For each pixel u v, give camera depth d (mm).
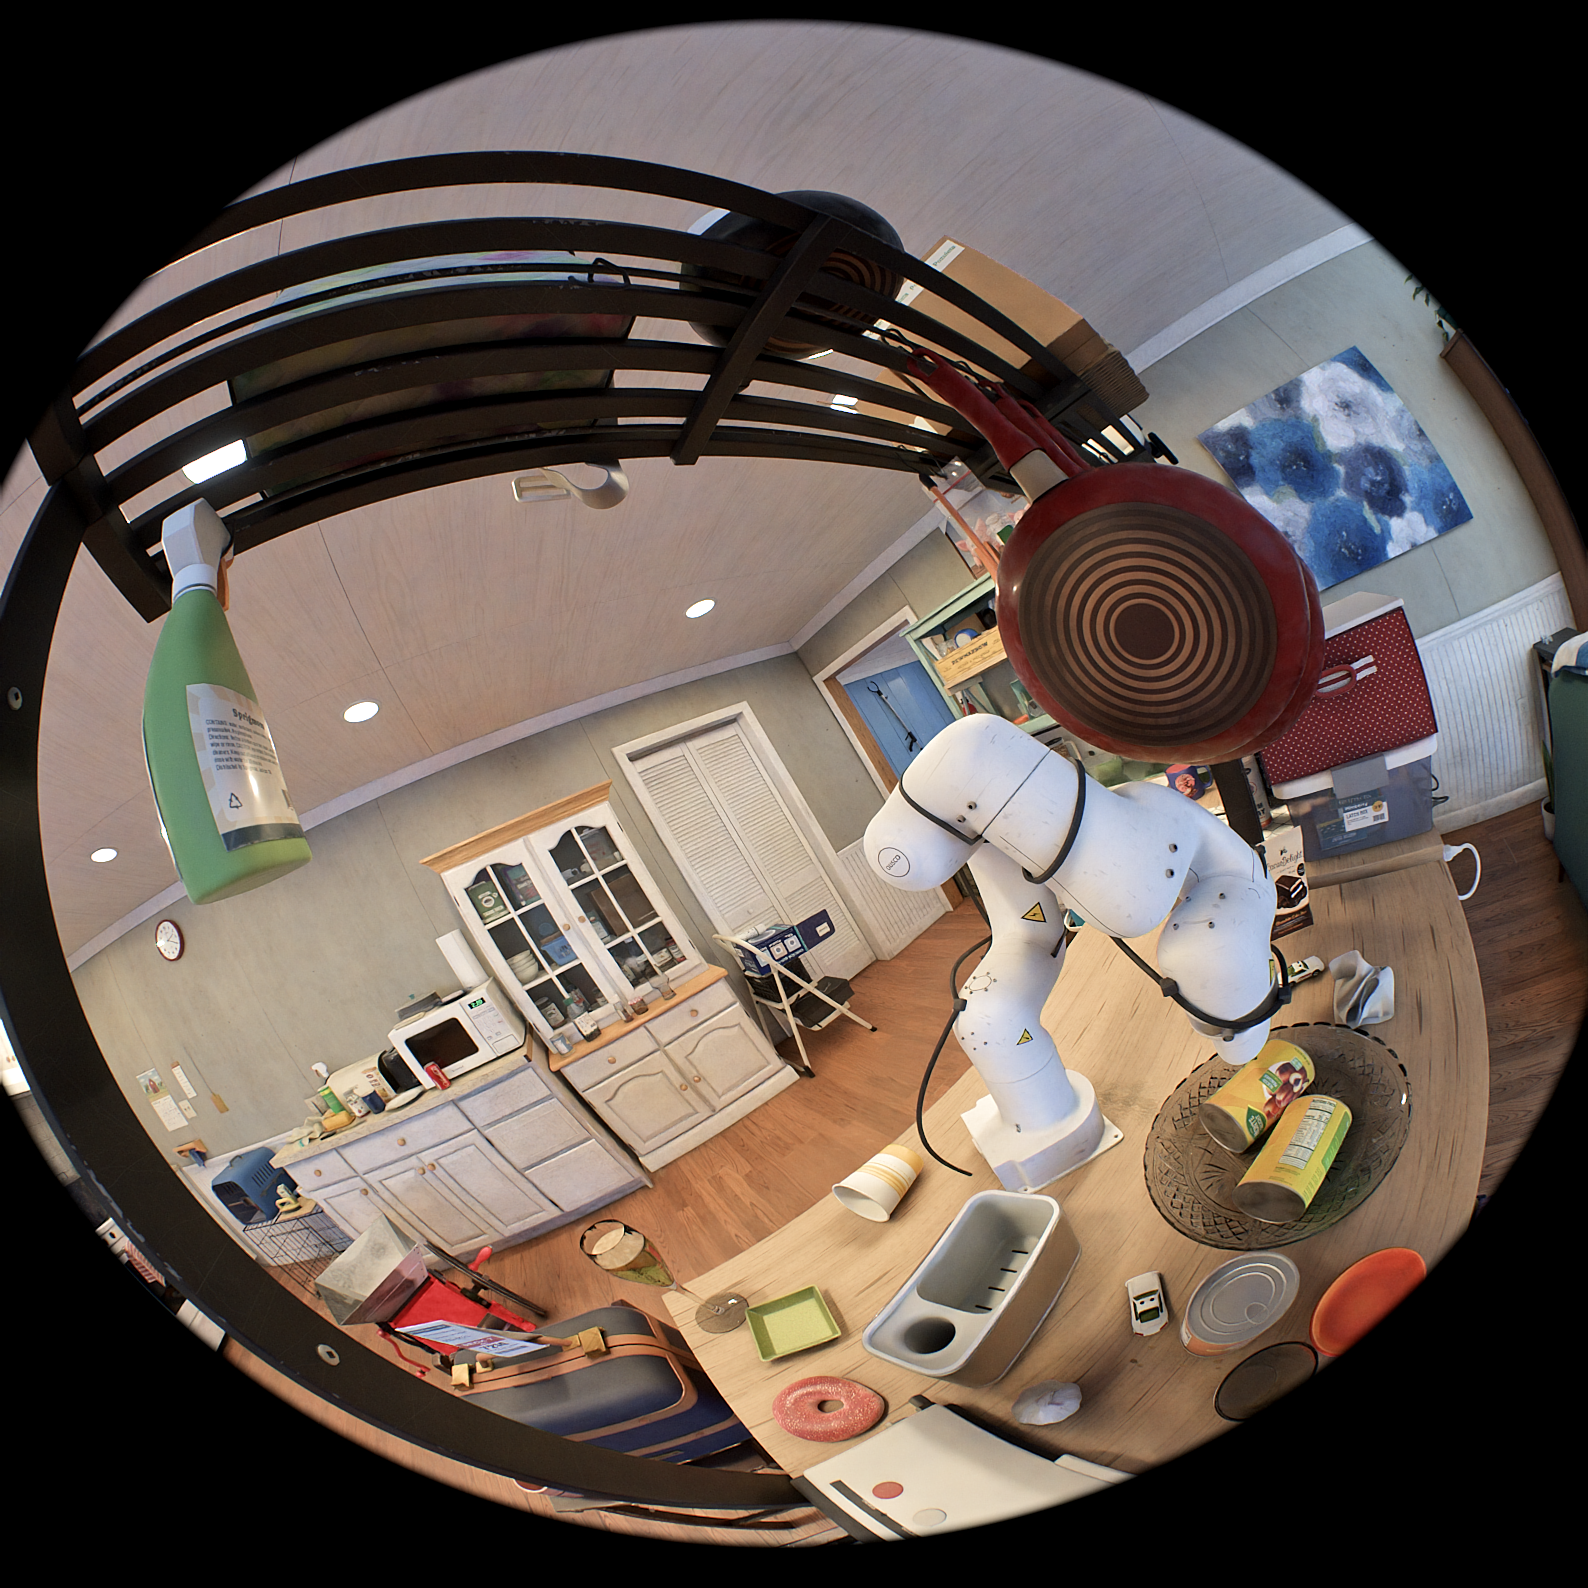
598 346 214
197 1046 900
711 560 1718
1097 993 586
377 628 1021
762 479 1313
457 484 751
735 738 3081
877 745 3378
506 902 1830
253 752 150
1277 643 202
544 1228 1205
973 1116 412
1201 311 541
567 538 1172
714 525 1478
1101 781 1806
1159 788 260
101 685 299
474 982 1672
